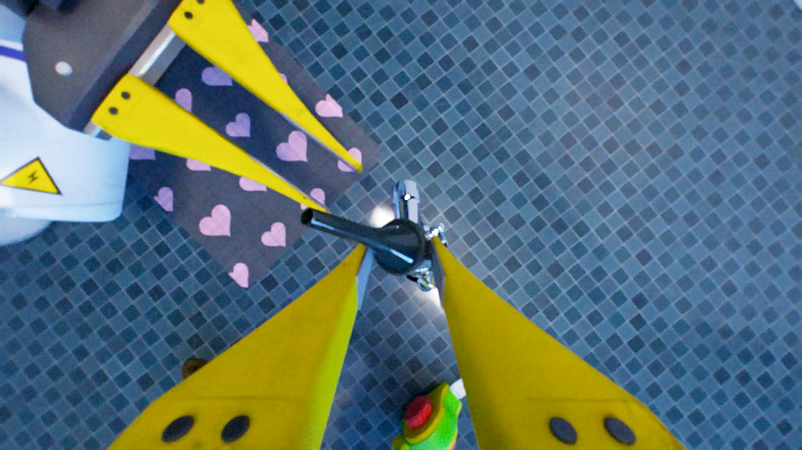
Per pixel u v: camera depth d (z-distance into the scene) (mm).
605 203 373
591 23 377
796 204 374
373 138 372
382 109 372
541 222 371
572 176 373
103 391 363
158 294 366
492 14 376
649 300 371
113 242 367
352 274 106
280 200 368
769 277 373
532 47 375
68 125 132
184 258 367
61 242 366
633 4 377
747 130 376
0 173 193
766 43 378
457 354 83
